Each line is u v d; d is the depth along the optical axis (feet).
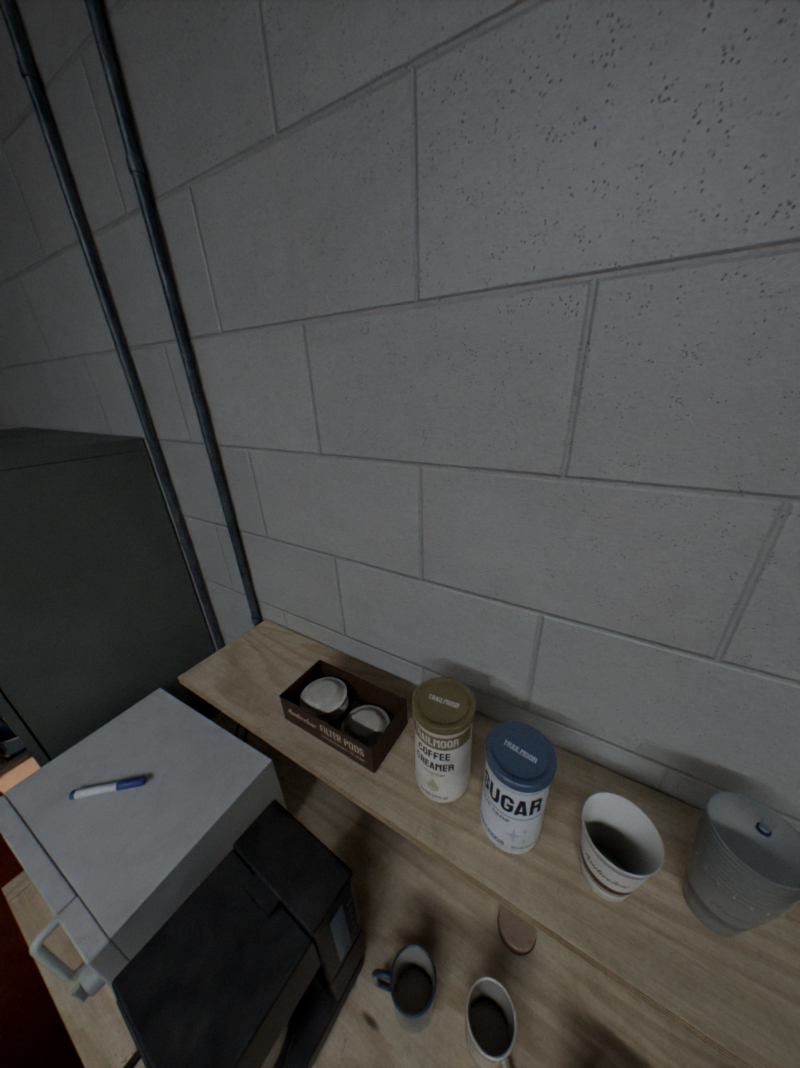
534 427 1.370
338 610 2.482
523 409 1.365
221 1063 1.304
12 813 2.292
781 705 1.300
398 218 1.334
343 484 1.999
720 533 1.197
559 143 1.038
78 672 2.871
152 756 2.621
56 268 2.660
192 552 3.261
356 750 1.806
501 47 1.024
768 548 1.147
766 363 0.995
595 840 1.479
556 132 1.033
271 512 2.447
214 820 2.219
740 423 1.069
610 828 1.443
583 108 0.988
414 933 2.336
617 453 1.261
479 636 1.913
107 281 2.400
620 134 0.971
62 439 3.011
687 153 0.924
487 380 1.392
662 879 1.396
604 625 1.530
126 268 2.248
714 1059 1.876
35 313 3.103
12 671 2.529
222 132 1.565
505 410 1.401
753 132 0.861
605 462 1.291
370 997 2.096
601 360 1.183
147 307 2.289
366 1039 1.961
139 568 3.113
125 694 3.210
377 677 2.407
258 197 1.595
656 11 0.866
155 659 3.382
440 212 1.258
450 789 1.620
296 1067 1.805
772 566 1.159
